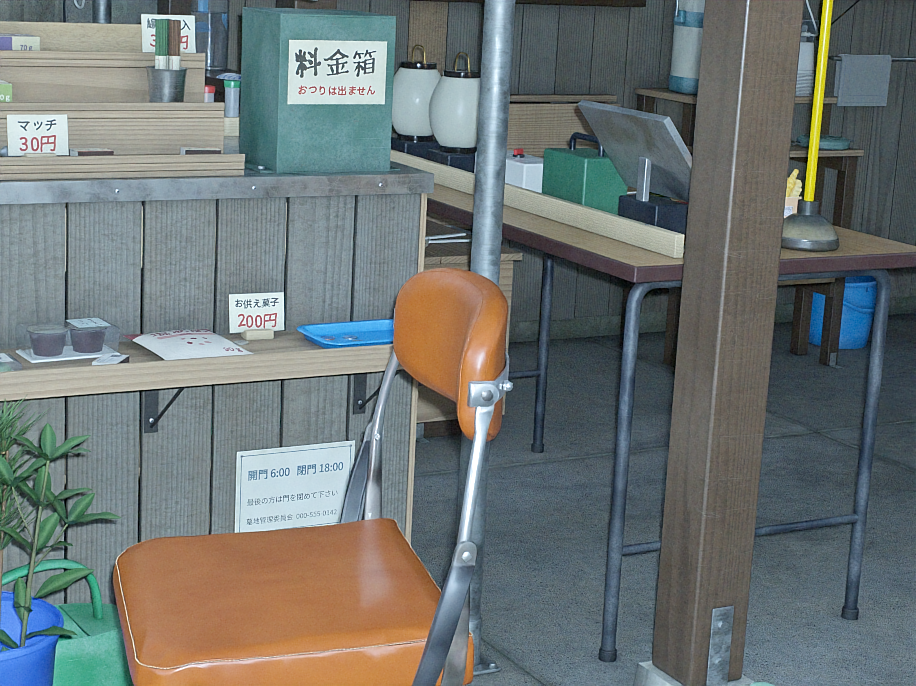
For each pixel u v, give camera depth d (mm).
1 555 2353
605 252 3063
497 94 2886
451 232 4699
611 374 5252
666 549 2830
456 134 3763
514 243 5370
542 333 4361
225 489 2913
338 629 1899
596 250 3078
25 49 2809
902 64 5928
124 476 2824
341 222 2906
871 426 3352
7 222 2648
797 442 4637
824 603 3513
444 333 2075
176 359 2584
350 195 2903
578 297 5522
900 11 5874
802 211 3205
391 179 2921
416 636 1897
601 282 5551
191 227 2786
